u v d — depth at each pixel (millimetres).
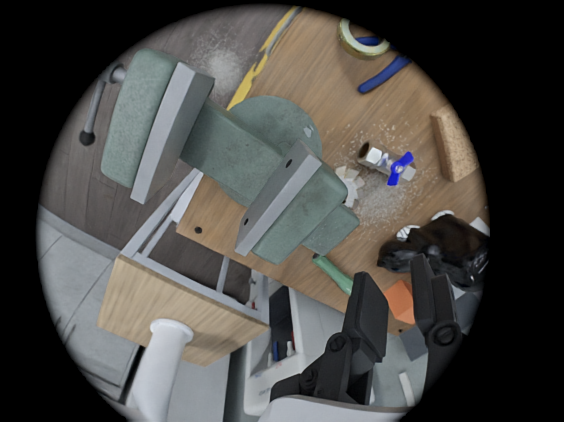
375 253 382
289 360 532
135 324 544
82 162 1044
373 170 287
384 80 211
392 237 358
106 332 994
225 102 897
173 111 116
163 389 404
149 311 499
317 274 416
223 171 199
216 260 1487
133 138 126
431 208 321
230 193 294
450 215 302
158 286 437
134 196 150
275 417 71
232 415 1162
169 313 500
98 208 1230
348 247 373
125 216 1267
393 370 577
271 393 100
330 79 221
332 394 72
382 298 114
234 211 330
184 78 105
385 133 255
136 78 105
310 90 230
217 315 499
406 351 535
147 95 111
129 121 120
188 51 766
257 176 202
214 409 1021
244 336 561
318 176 143
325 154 275
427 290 74
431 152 266
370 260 392
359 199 315
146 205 1220
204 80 126
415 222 338
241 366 1373
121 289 449
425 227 321
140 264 416
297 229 169
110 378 853
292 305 649
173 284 439
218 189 308
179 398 965
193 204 323
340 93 230
